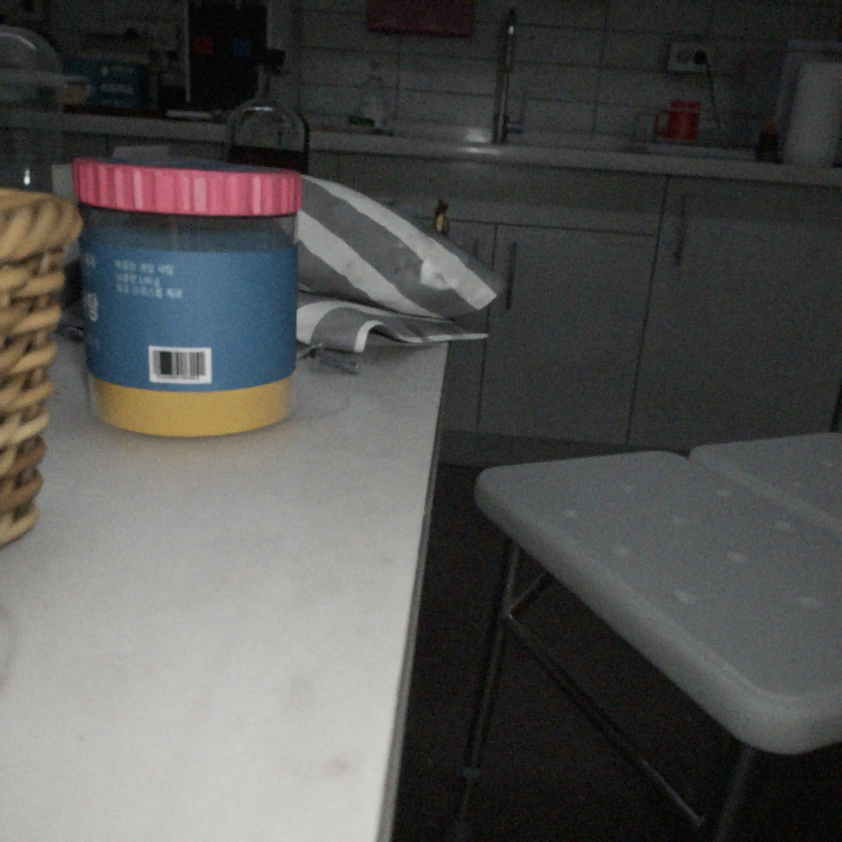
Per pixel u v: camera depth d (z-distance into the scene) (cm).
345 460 29.5
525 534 83.7
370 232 47.4
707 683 61.0
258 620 19.5
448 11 235.5
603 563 74.9
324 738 15.8
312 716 16.4
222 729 15.9
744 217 201.4
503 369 217.2
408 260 48.3
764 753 68.1
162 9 247.7
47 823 13.5
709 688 60.8
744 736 58.5
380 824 14.0
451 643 149.3
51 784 14.3
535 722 130.2
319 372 40.3
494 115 244.7
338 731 16.0
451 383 219.3
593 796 116.0
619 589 71.3
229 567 21.8
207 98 221.9
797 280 205.3
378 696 17.1
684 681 63.3
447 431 230.5
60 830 13.4
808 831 112.5
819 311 207.3
